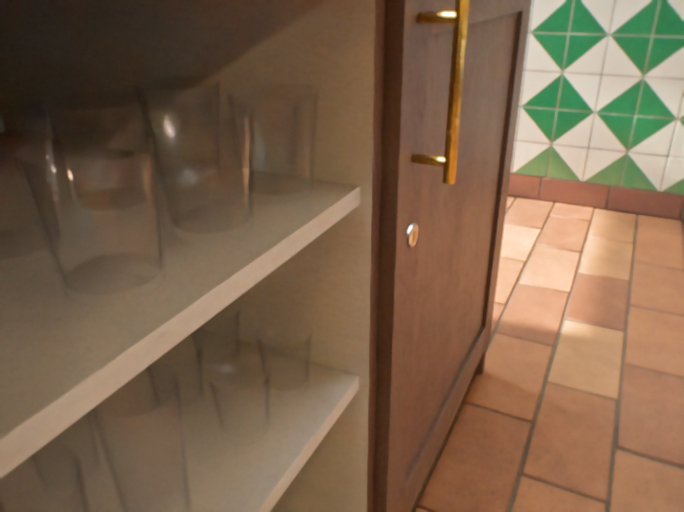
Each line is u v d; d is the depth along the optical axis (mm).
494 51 825
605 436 1132
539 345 1413
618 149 2121
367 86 500
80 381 282
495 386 1273
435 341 835
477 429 1153
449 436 1137
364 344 616
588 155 2175
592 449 1101
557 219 2138
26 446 259
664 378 1293
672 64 1943
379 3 475
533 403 1221
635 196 2158
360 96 506
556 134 2197
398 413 698
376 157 531
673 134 2024
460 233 849
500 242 1138
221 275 381
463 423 1169
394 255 579
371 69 492
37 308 345
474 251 965
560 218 2147
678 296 1621
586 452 1095
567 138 2185
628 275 1735
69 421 278
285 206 494
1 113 738
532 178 2304
